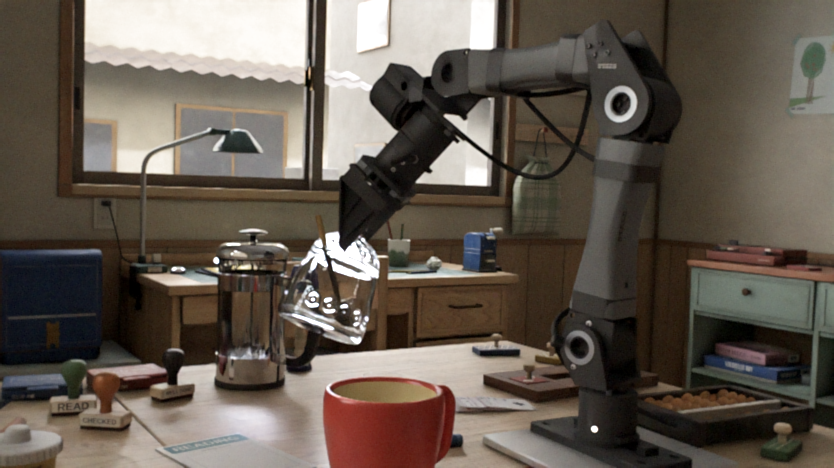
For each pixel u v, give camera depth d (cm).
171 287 243.5
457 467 91.3
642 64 95.6
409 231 352.1
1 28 269.1
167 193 298.4
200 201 305.7
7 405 110.0
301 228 326.8
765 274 324.9
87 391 118.6
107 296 290.6
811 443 104.8
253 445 95.7
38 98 275.9
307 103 332.2
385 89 114.3
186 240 303.4
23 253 247.7
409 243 324.2
